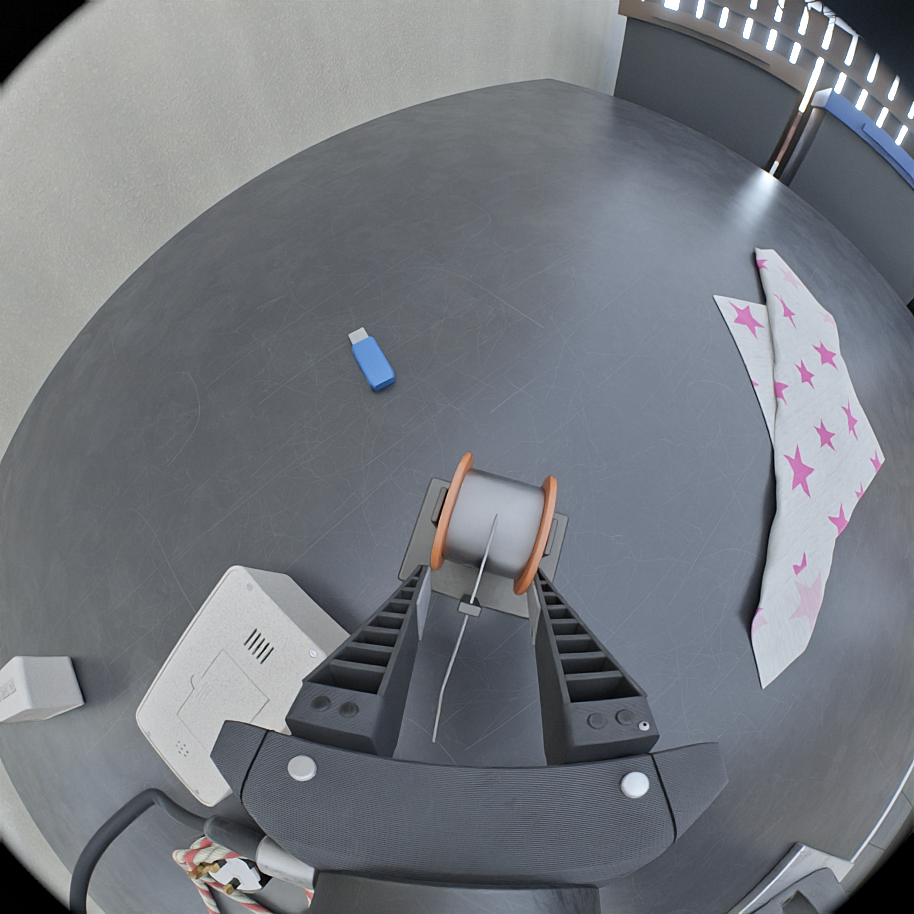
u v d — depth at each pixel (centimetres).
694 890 8.4
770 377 21.7
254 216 32.4
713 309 24.3
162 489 21.1
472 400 22.0
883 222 30.0
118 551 19.6
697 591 17.3
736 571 17.4
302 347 24.3
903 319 26.1
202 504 20.6
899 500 16.9
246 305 26.6
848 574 15.9
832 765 10.0
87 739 13.6
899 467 18.0
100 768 12.7
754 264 26.8
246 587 14.4
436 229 28.2
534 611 11.7
